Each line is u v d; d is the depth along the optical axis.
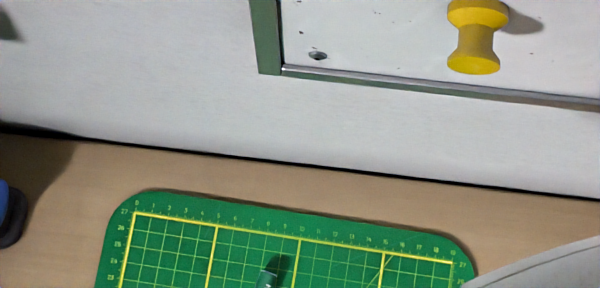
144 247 0.662
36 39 0.518
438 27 0.403
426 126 0.573
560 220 0.665
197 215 0.667
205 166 0.678
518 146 0.587
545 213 0.666
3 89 0.607
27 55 0.543
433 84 0.459
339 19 0.408
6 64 0.562
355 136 0.608
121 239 0.664
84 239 0.667
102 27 0.491
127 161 0.680
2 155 0.682
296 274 0.656
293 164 0.686
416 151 0.622
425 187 0.672
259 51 0.444
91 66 0.547
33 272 0.662
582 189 0.656
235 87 0.550
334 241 0.661
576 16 0.378
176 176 0.677
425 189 0.671
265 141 0.642
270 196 0.672
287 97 0.555
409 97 0.531
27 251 0.666
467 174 0.656
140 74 0.550
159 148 0.691
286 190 0.673
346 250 0.659
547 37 0.399
